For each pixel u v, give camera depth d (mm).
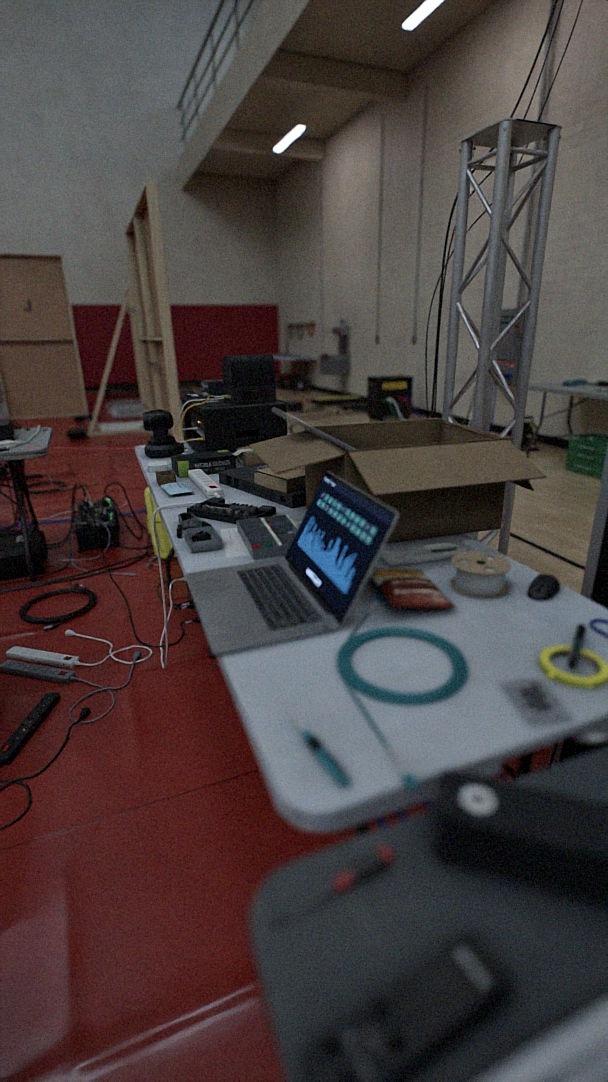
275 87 7935
